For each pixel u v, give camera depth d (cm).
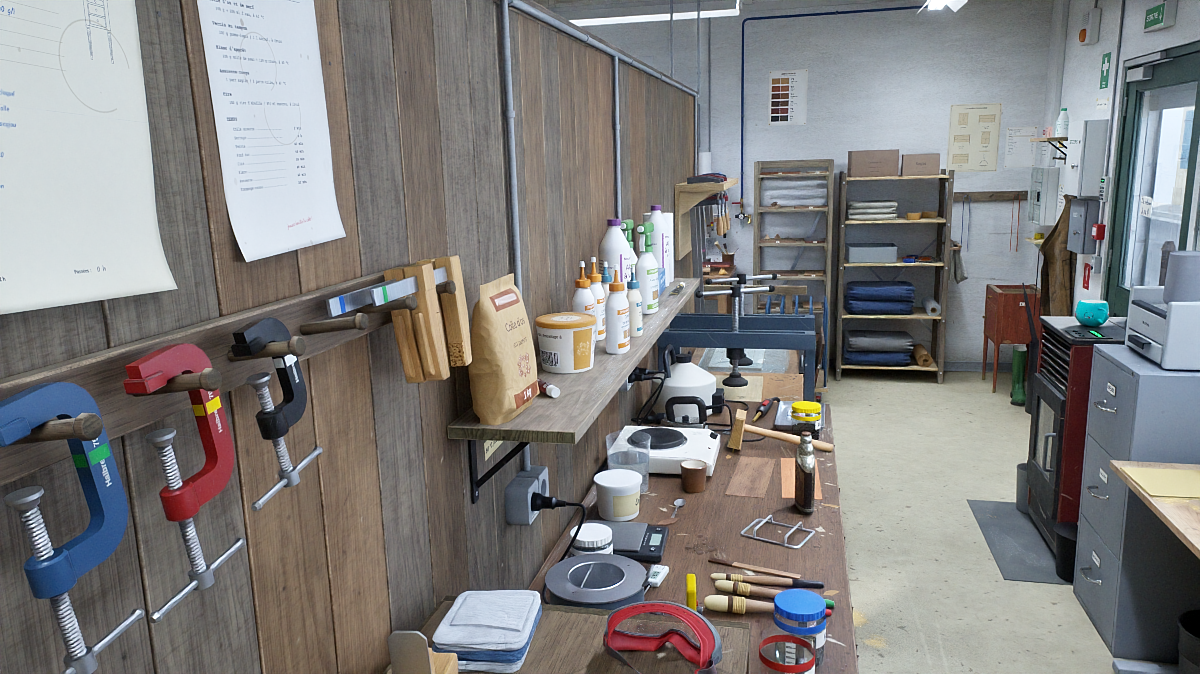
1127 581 300.5
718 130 701.9
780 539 199.5
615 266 188.0
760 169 694.5
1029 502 417.3
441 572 141.4
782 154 694.6
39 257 66.0
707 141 705.6
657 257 279.8
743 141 699.3
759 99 690.0
